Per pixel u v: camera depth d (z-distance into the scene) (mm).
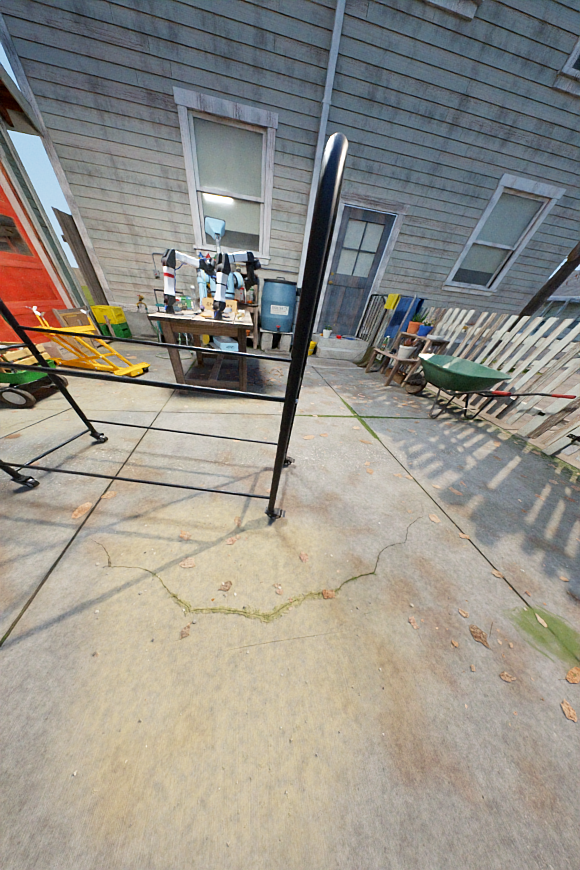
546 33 2463
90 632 684
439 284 4231
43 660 626
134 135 2655
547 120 2912
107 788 479
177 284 3780
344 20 2288
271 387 2632
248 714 582
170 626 715
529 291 4512
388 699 629
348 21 2294
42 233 2800
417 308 3207
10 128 2516
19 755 501
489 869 449
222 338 3624
